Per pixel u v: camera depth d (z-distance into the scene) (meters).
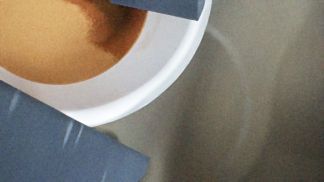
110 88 0.241
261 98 0.294
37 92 0.242
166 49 0.237
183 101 0.290
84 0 0.255
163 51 0.238
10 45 0.251
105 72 0.253
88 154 0.060
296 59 0.297
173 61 0.230
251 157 0.293
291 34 0.297
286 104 0.295
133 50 0.254
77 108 0.228
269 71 0.295
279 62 0.296
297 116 0.296
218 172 0.291
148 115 0.288
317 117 0.297
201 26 0.232
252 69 0.294
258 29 0.295
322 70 0.298
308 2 0.298
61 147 0.052
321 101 0.298
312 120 0.297
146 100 0.229
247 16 0.295
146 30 0.254
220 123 0.291
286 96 0.296
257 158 0.293
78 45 0.254
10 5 0.252
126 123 0.286
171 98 0.289
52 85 0.250
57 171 0.053
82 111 0.226
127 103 0.227
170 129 0.289
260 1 0.296
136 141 0.287
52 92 0.245
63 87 0.249
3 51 0.250
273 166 0.294
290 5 0.297
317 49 0.298
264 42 0.295
